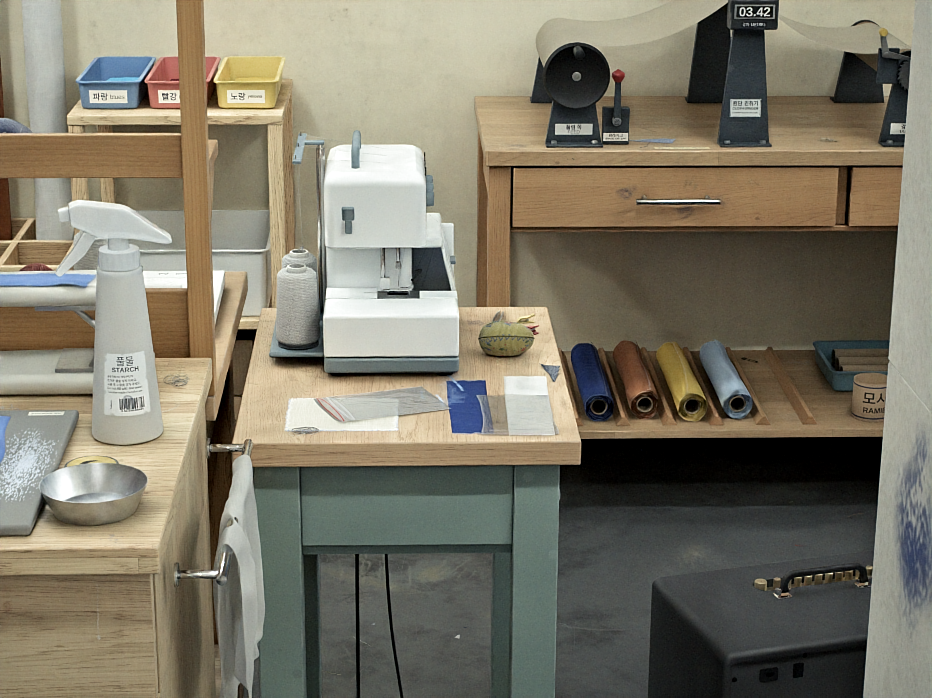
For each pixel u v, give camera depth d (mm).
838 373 4356
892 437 1237
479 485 2597
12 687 1987
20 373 2345
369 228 2807
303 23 4422
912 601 1196
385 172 2790
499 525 2616
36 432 2189
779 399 4332
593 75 3907
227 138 4497
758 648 3021
